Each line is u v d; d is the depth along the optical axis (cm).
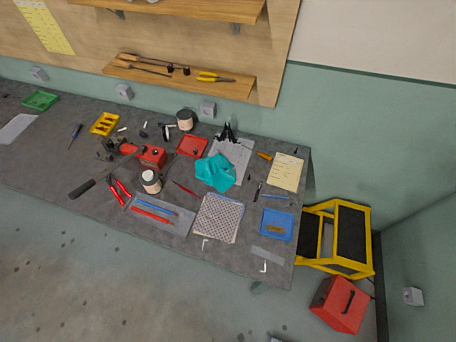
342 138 112.5
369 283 162.2
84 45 117.1
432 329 108.0
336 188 146.7
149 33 98.7
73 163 123.6
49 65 144.1
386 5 67.1
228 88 93.9
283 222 99.9
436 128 92.2
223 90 93.2
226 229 99.0
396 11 67.5
